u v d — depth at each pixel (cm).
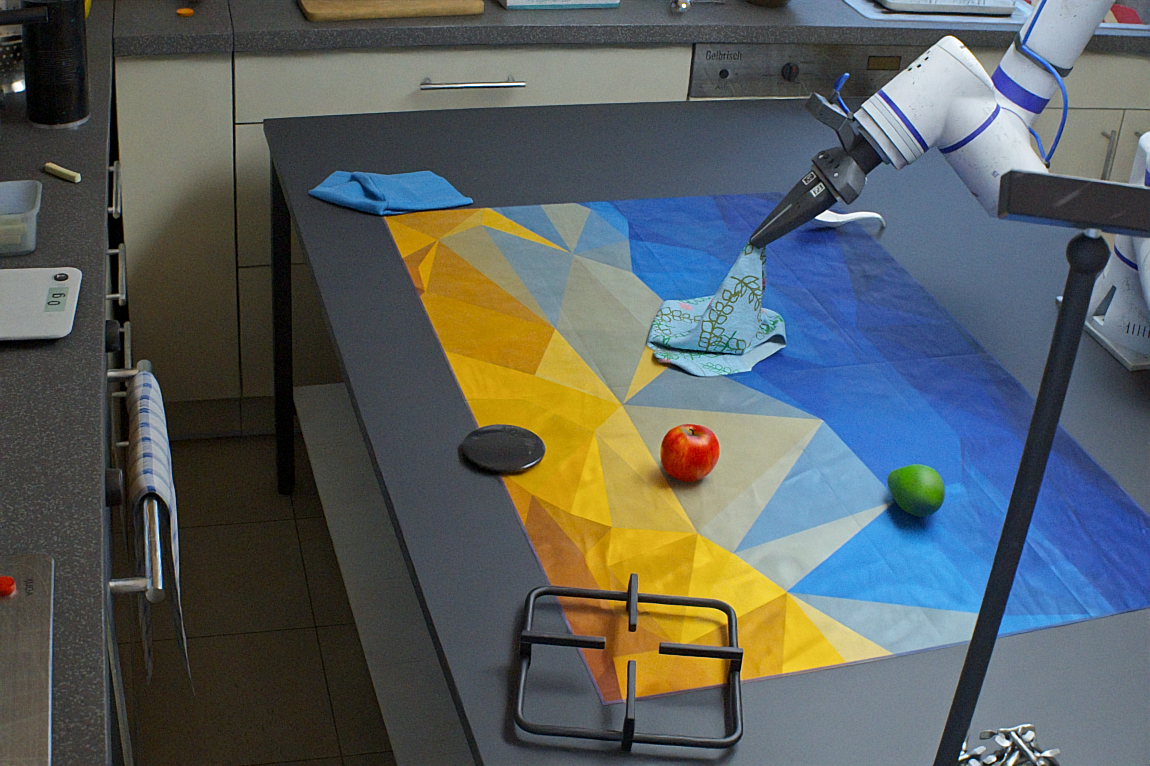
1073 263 91.4
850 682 149.0
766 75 301.3
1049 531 173.6
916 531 172.1
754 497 175.9
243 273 294.6
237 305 304.1
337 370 310.8
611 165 258.4
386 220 233.1
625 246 231.1
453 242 228.1
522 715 139.5
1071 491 181.3
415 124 268.6
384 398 188.9
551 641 145.9
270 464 312.0
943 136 192.3
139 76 269.5
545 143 264.9
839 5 309.1
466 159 256.2
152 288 291.4
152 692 250.6
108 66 248.3
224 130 279.0
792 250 234.4
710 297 217.1
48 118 222.4
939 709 146.1
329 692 254.8
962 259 236.9
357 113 283.9
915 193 258.7
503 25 279.2
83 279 182.4
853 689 148.1
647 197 247.8
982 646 106.6
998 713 145.9
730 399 194.5
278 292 280.2
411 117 271.4
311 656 262.3
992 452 187.9
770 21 294.5
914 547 169.3
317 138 260.2
